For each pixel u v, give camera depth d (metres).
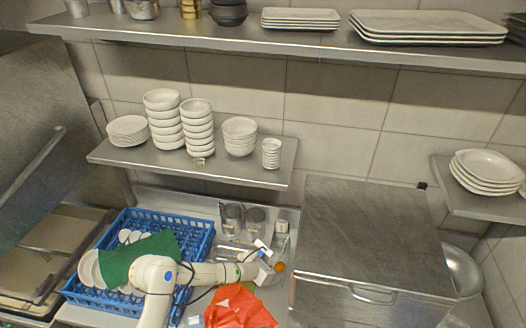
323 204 1.053
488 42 0.732
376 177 1.353
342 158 1.325
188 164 1.141
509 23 0.783
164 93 1.177
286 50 0.771
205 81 1.222
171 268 0.777
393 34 0.728
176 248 1.434
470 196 1.034
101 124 1.406
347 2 0.957
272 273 1.213
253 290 1.348
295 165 1.399
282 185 1.061
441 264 0.873
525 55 0.726
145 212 1.590
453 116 1.117
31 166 1.040
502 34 0.752
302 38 0.801
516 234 1.217
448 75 1.033
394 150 1.252
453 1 0.904
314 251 0.899
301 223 0.984
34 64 1.041
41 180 1.129
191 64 1.188
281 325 1.236
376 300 0.793
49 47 1.089
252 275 1.145
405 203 1.065
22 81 1.007
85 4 0.919
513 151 1.157
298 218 1.583
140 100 1.340
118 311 1.237
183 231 1.565
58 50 1.128
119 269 1.248
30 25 0.866
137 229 1.553
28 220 1.097
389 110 1.150
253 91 1.208
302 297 0.916
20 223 1.067
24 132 1.038
